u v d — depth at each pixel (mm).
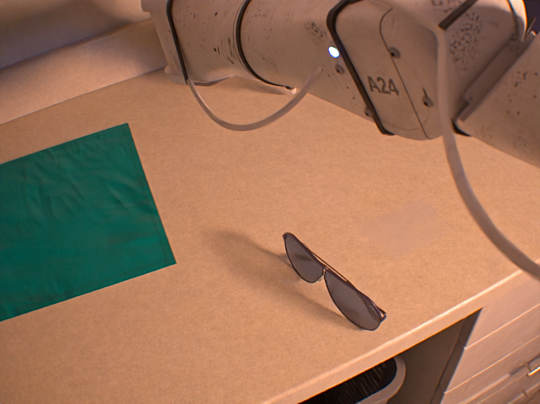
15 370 545
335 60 320
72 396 523
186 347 560
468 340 725
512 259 174
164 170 749
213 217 684
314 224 666
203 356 552
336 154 749
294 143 770
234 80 886
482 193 682
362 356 541
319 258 588
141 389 528
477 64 283
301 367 537
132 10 854
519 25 296
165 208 699
